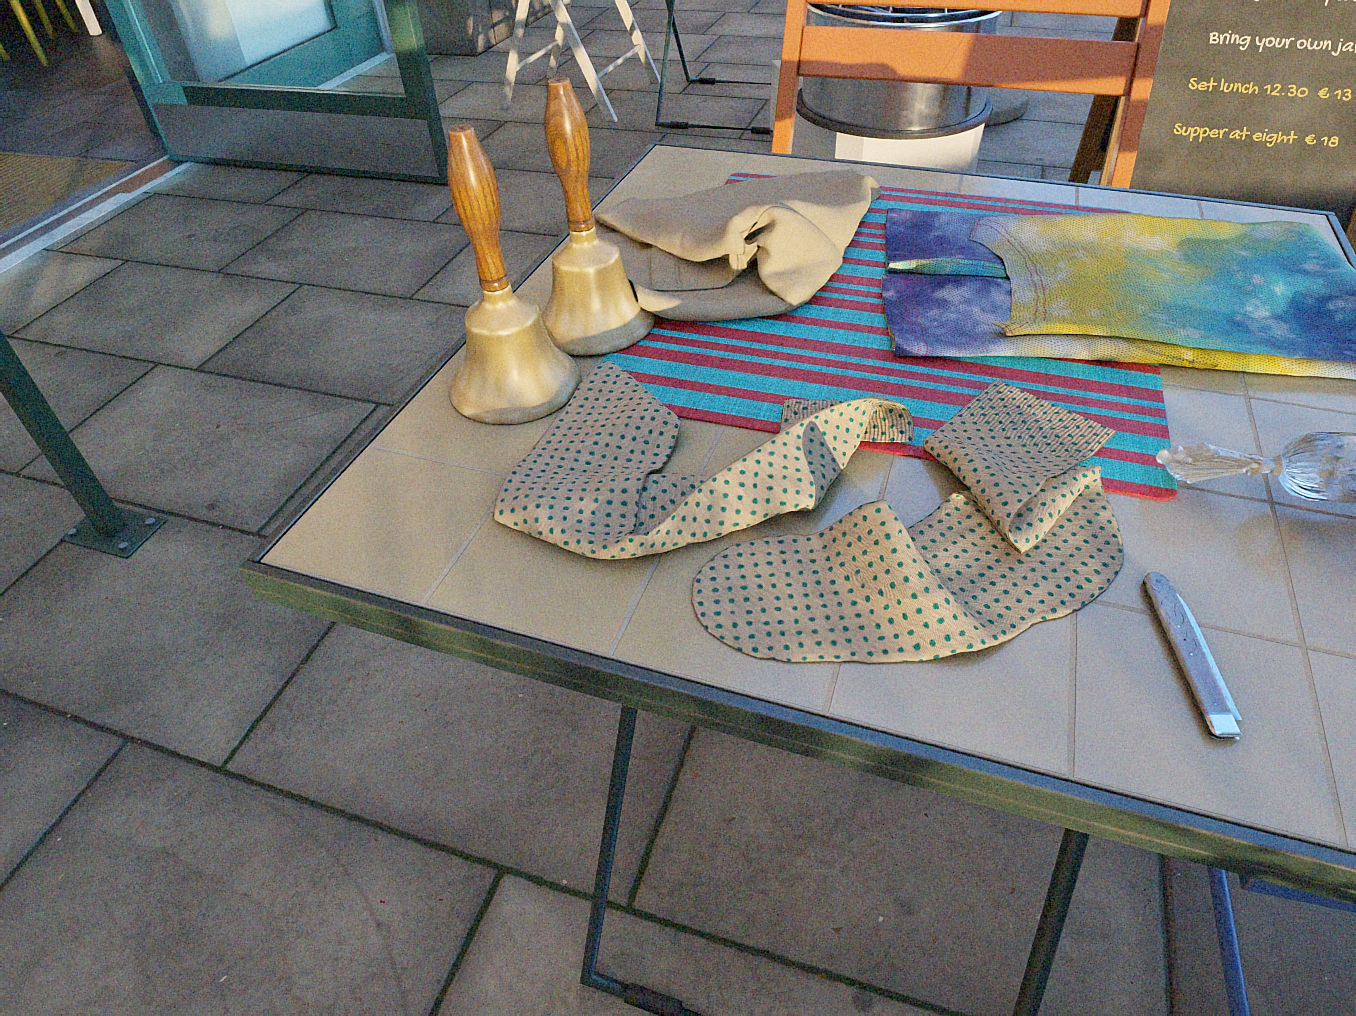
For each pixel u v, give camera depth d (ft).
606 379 1.705
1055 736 1.113
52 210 8.538
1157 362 1.702
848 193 2.290
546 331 1.694
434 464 1.576
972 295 1.898
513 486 1.461
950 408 1.631
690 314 1.859
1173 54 5.303
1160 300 1.829
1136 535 1.373
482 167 1.419
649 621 1.284
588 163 1.651
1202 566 1.318
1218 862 1.037
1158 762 1.078
